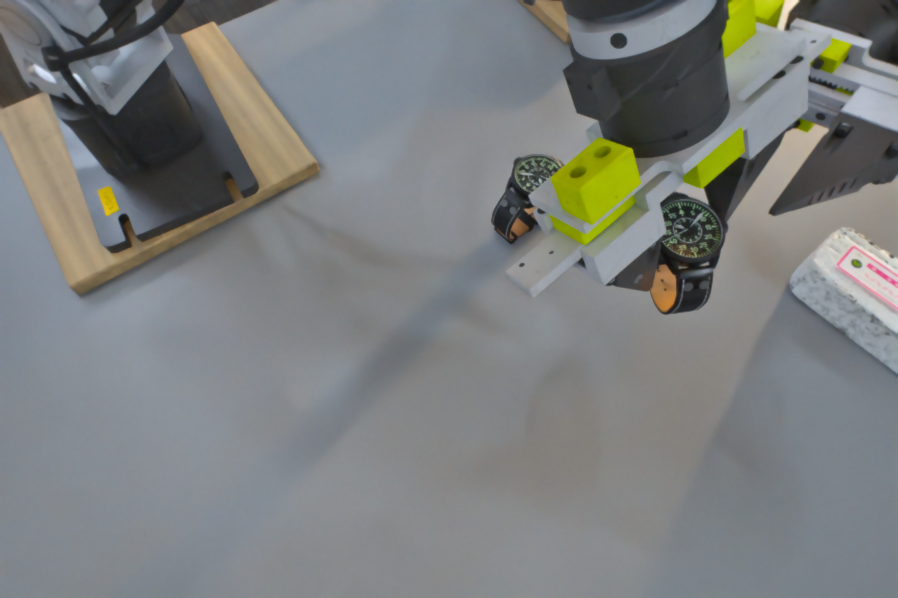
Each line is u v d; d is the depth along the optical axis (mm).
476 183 497
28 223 479
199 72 522
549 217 281
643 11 218
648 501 380
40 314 442
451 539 370
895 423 403
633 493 383
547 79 553
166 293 450
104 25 357
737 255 465
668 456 393
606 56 226
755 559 365
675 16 209
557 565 363
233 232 475
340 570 362
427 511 378
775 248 468
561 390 414
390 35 580
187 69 524
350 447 396
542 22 586
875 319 404
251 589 357
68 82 370
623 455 394
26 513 377
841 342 431
